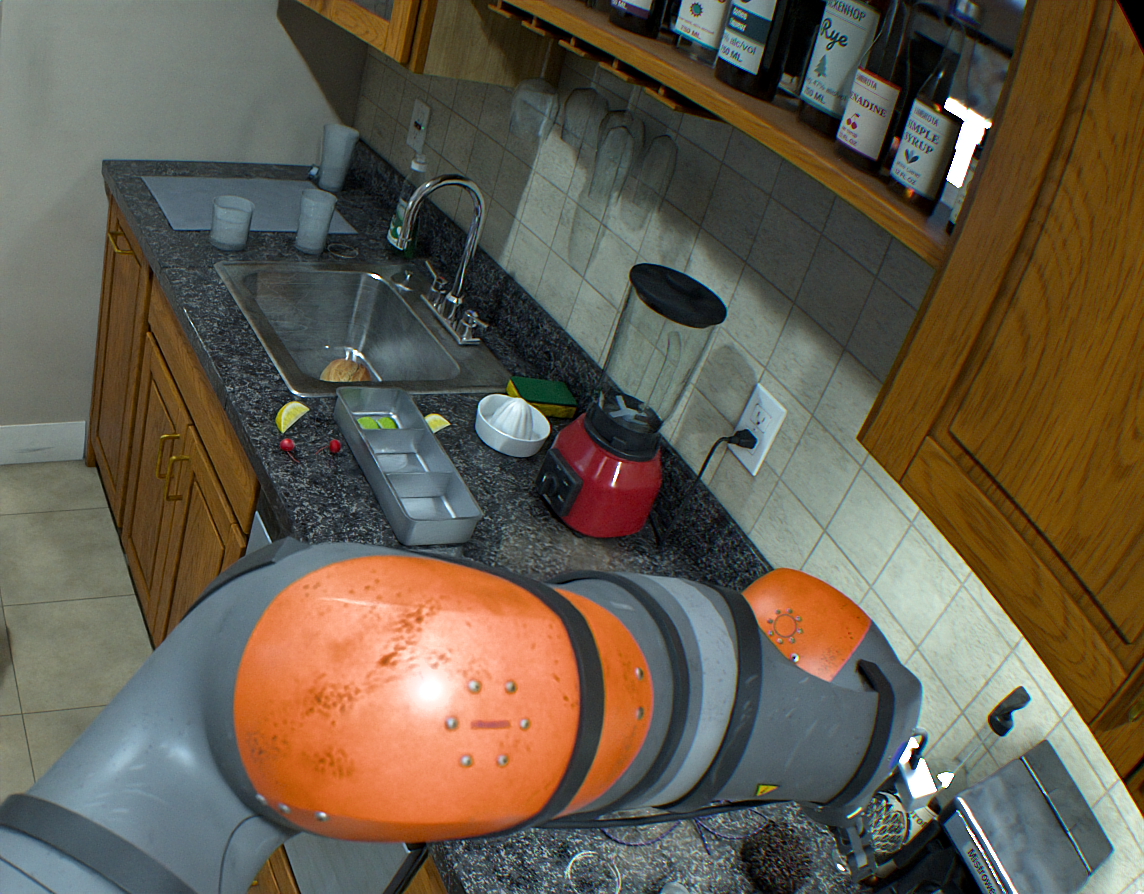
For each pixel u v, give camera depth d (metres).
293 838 1.399
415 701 0.342
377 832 0.365
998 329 0.532
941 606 0.855
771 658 0.461
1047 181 0.455
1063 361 0.469
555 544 1.303
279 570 0.426
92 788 0.416
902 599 0.918
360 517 1.310
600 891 0.886
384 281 1.867
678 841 0.933
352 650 0.357
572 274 1.547
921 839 0.656
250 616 0.411
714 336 1.229
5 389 2.640
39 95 2.109
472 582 0.379
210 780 0.434
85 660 2.273
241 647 0.405
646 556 1.301
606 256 1.450
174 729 0.438
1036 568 0.509
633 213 1.366
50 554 2.529
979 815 0.600
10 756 2.052
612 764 0.389
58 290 2.470
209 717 0.423
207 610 0.459
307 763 0.363
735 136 1.113
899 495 0.919
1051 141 0.437
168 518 1.984
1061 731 0.664
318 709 0.360
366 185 2.234
